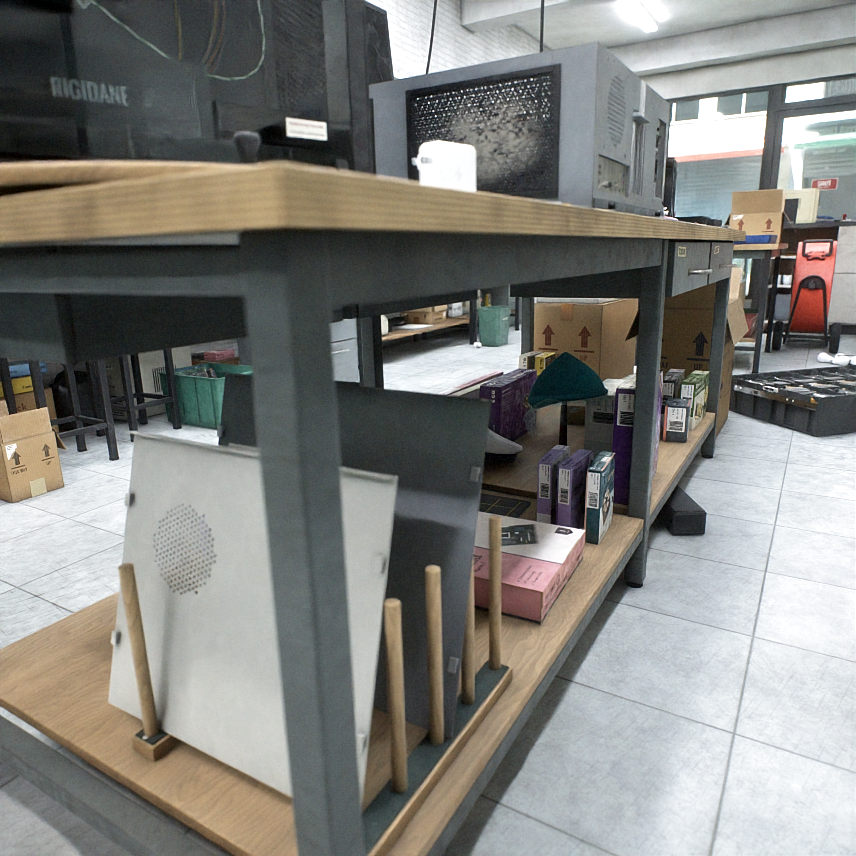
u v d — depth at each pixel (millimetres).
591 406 1759
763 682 1118
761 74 7025
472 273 588
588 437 1784
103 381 2380
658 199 1152
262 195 337
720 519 1789
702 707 1061
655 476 1642
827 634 1250
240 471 716
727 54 6922
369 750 758
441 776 713
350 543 639
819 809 864
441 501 755
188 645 748
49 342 673
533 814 867
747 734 1000
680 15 6518
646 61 7334
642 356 1311
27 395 2671
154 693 774
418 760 711
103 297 688
